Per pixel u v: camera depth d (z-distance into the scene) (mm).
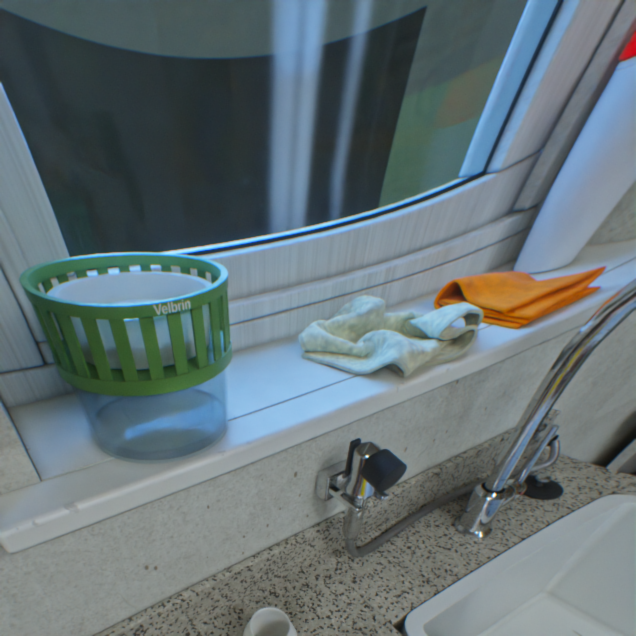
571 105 615
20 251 355
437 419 594
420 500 689
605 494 708
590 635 781
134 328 267
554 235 610
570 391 778
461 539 642
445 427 620
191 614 517
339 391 417
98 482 315
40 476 323
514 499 635
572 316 521
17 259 355
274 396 414
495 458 751
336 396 409
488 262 666
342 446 508
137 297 349
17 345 384
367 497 479
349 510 508
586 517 664
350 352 465
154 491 325
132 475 321
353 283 545
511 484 631
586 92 607
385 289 581
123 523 390
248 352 501
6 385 397
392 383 424
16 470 308
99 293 336
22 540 289
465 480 739
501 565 597
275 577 579
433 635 593
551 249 616
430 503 707
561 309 528
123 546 407
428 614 539
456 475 706
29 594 381
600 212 599
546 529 648
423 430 591
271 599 567
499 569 592
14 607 381
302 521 560
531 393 704
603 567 751
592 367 759
